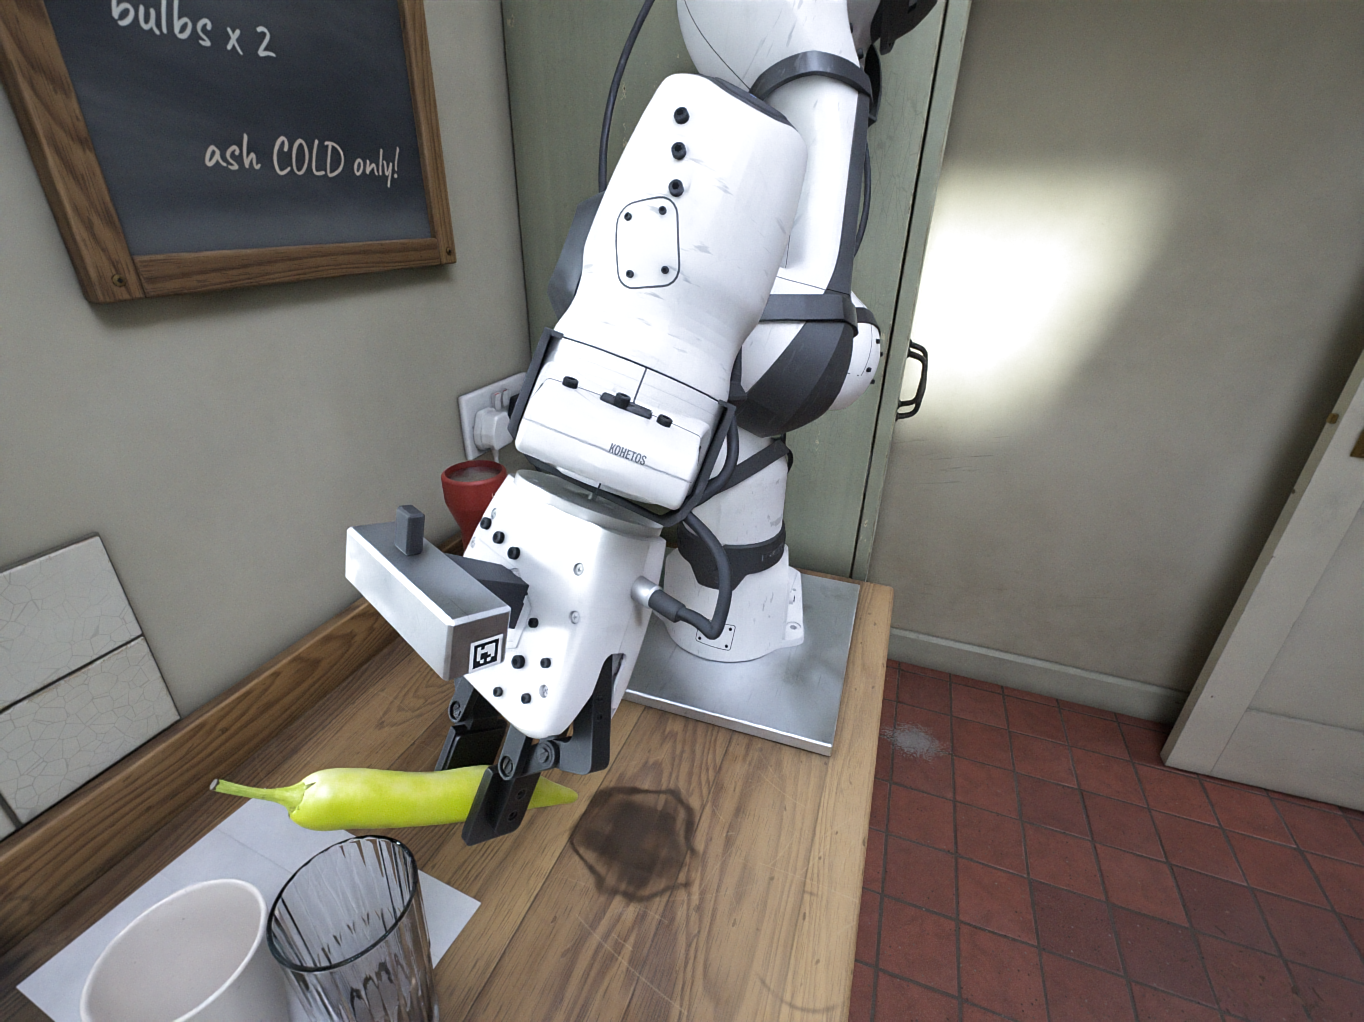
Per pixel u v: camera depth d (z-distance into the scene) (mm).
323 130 543
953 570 1904
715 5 382
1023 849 1483
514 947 433
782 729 599
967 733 1805
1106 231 1440
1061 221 1461
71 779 449
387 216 622
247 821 514
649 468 216
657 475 217
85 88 390
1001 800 1604
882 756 1722
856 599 800
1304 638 1477
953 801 1600
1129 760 1734
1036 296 1539
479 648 224
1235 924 1338
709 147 247
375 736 598
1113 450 1620
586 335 258
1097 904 1369
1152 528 1665
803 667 680
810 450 825
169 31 426
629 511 307
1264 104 1268
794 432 823
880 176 671
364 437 655
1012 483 1740
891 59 627
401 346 681
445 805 289
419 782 285
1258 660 1517
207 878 471
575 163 776
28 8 354
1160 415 1553
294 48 507
